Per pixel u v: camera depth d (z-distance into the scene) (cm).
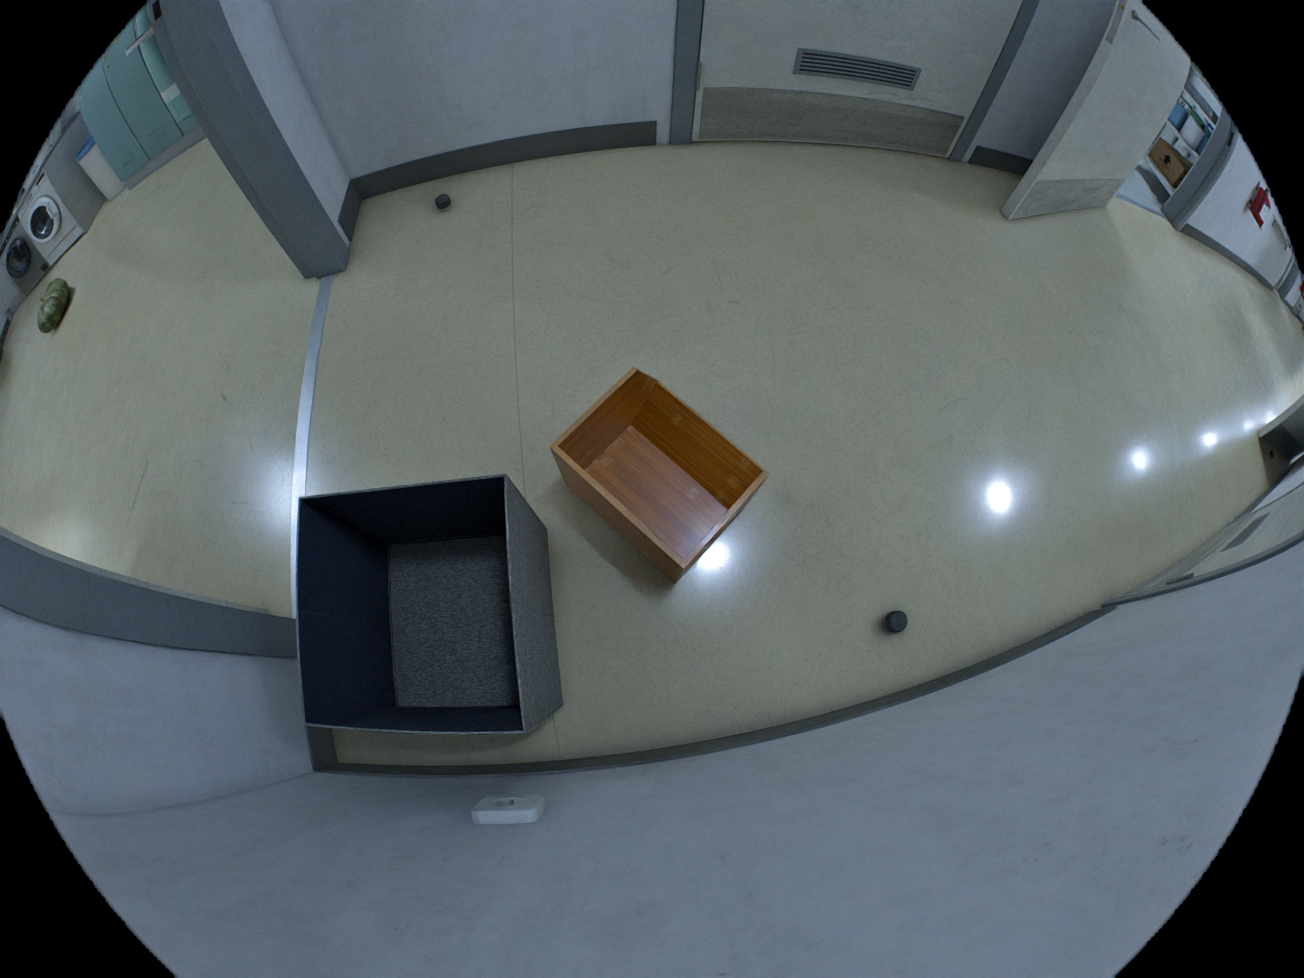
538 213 124.6
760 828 41.7
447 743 86.5
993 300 119.9
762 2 88.0
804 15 91.2
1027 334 117.0
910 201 130.5
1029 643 89.5
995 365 113.2
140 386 110.6
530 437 105.3
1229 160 75.7
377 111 101.9
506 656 91.7
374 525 84.1
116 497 99.2
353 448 104.3
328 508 72.4
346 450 104.2
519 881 34.9
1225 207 113.7
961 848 25.4
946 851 26.0
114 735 31.6
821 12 89.8
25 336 127.1
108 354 115.5
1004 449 106.1
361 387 108.9
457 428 105.8
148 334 116.9
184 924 12.8
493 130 119.2
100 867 10.5
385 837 44.4
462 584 95.6
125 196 151.4
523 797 58.0
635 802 57.3
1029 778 31.5
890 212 128.2
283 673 75.9
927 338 114.7
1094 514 101.2
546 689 76.0
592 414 85.9
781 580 97.1
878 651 92.7
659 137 131.8
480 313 114.6
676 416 99.7
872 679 91.0
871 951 17.5
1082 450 106.6
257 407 107.5
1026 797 28.4
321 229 104.5
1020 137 124.4
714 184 128.7
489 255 120.1
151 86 102.2
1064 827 20.9
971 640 92.8
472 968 20.2
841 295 117.6
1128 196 151.4
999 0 71.7
